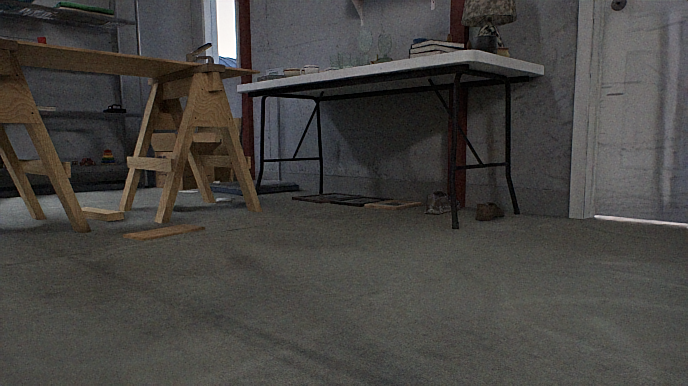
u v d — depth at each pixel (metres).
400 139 3.110
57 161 2.016
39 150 2.006
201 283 1.342
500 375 0.807
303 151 3.787
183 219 2.453
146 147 2.811
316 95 3.370
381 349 0.909
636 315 1.077
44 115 3.958
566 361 0.856
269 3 3.922
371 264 1.531
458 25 2.696
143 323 1.051
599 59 2.324
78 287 1.318
